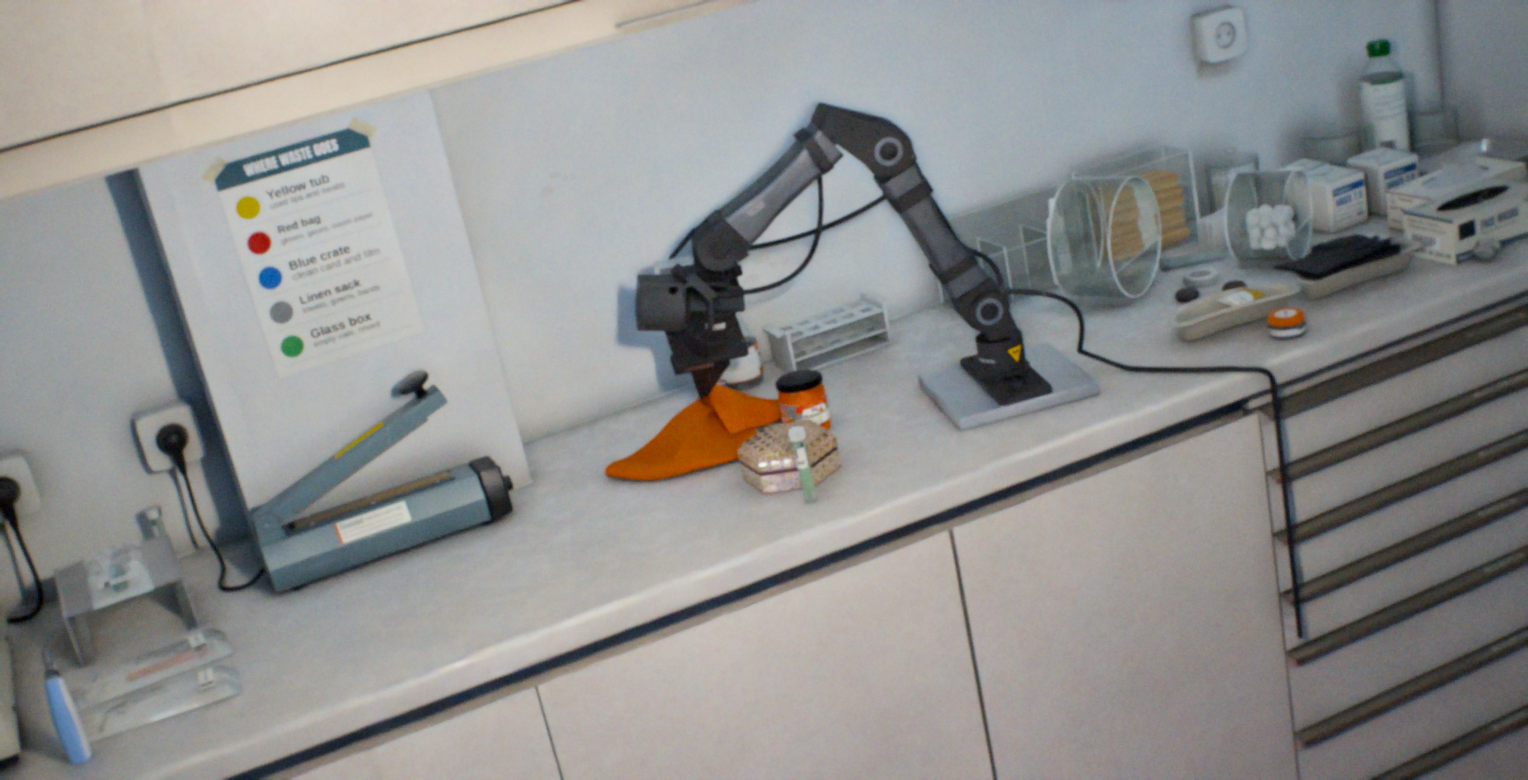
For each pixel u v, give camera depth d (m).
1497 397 2.699
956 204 2.933
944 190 2.918
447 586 2.314
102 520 2.526
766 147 2.780
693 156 2.737
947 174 2.913
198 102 1.909
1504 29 3.084
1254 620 2.618
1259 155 3.143
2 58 1.796
